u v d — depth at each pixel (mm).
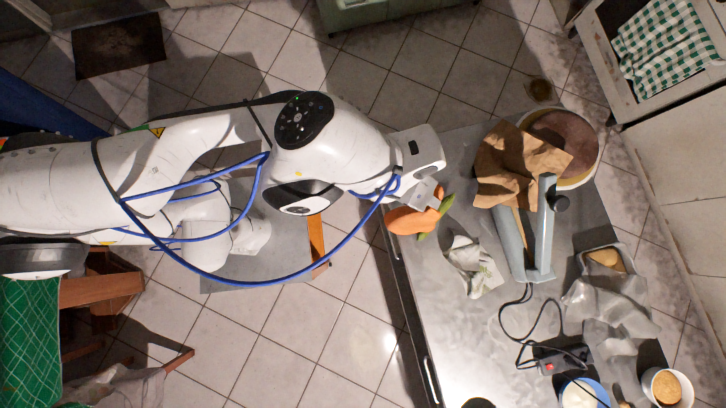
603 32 1715
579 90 1944
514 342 869
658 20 1385
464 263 889
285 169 314
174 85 1940
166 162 361
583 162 838
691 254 1603
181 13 2033
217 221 707
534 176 845
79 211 317
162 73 1955
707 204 1476
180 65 1965
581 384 829
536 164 837
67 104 1915
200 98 1925
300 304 1706
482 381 851
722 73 1261
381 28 2019
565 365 827
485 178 877
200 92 1932
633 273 876
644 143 1700
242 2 2050
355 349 1665
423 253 913
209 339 1672
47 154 315
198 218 686
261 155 338
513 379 852
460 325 877
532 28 2023
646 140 1685
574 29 1947
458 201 941
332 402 1618
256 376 1639
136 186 333
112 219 336
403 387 1632
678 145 1536
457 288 895
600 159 1863
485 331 874
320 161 288
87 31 1997
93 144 325
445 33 2014
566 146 844
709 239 1505
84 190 310
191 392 1624
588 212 937
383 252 1759
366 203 1809
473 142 976
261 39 2001
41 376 983
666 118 1559
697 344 1676
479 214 934
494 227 927
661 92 1502
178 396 1621
